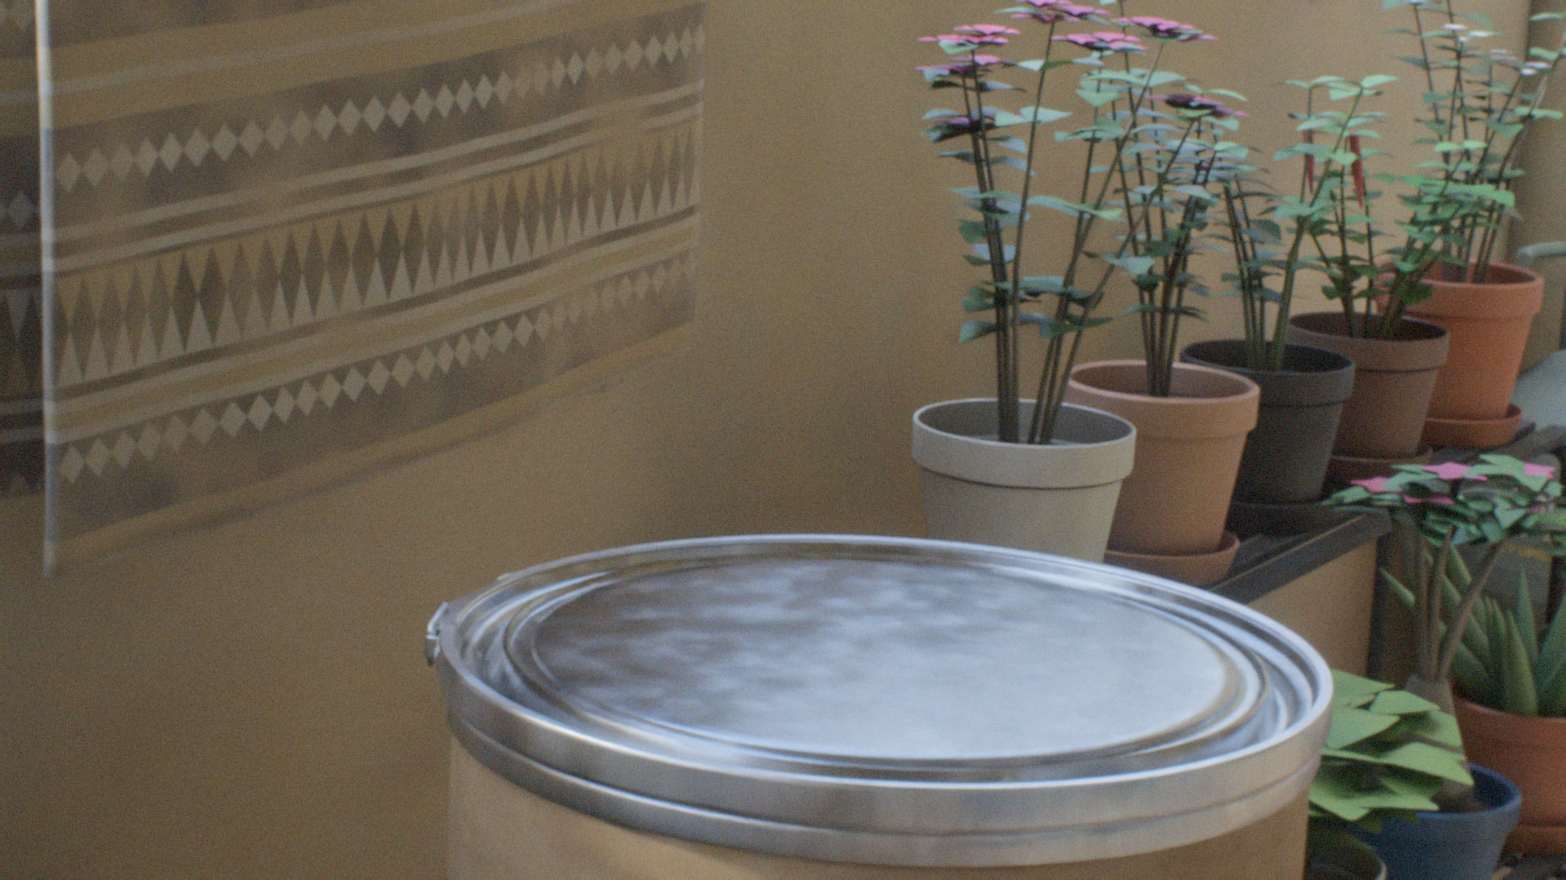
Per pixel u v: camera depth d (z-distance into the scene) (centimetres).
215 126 167.7
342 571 200.1
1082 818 142.2
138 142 163.0
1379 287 296.2
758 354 238.0
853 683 155.3
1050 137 272.7
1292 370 269.1
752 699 152.0
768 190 235.8
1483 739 268.2
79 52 158.3
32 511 176.3
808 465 246.6
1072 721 151.1
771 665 157.5
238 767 194.4
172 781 189.5
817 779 140.8
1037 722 150.7
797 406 243.9
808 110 238.9
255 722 195.1
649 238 203.2
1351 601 349.5
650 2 198.8
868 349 251.8
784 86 235.5
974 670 158.3
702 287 230.2
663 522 230.4
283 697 197.0
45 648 178.7
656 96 200.9
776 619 165.3
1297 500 261.2
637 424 225.7
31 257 166.7
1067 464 221.0
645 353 205.3
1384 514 251.5
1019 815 141.2
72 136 158.8
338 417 178.8
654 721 148.3
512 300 190.9
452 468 208.2
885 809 140.5
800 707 151.2
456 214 185.2
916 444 226.2
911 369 258.1
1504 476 241.7
